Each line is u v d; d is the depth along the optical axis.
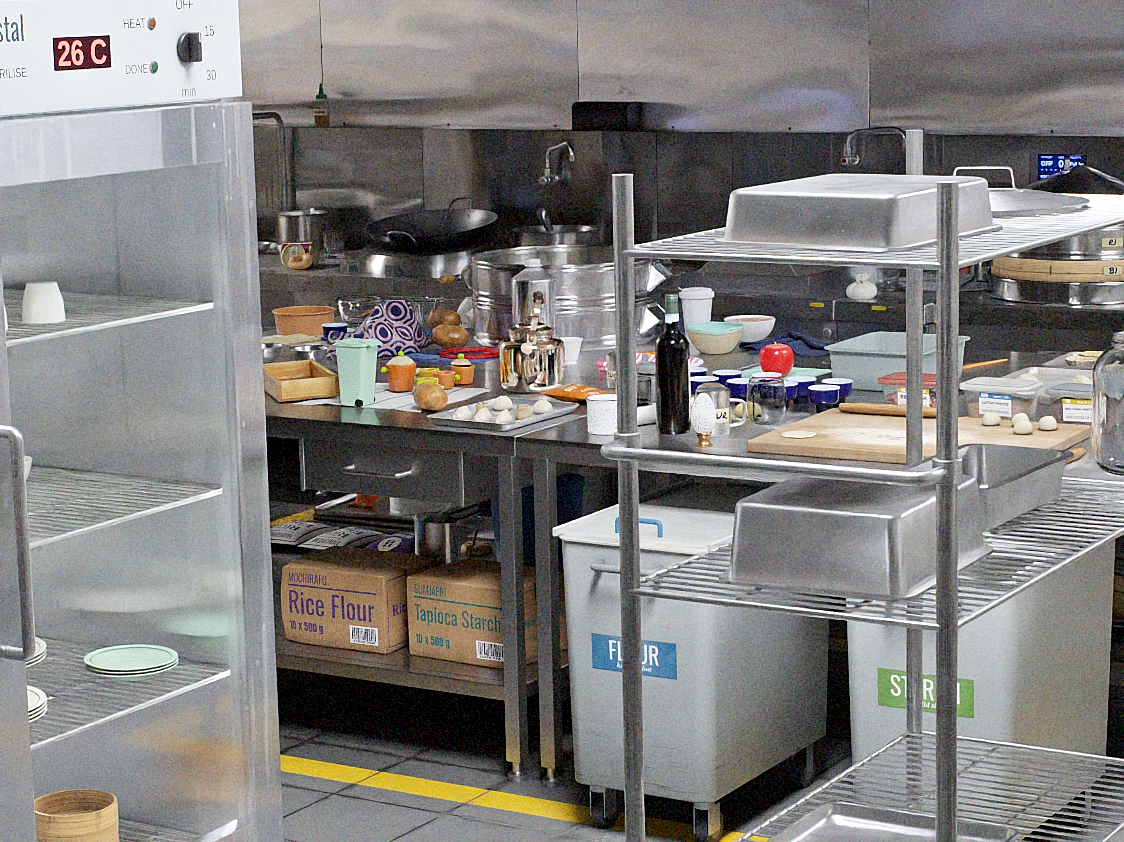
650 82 9.128
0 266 3.807
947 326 2.894
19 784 3.919
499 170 9.379
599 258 7.313
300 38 9.897
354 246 9.761
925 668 4.943
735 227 3.130
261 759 4.436
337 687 6.602
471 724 6.246
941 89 8.559
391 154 9.618
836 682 6.540
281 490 9.215
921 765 3.816
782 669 5.476
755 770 5.408
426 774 5.860
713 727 5.227
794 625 5.507
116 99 4.033
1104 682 5.323
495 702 6.431
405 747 6.070
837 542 3.115
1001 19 8.411
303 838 5.440
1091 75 8.282
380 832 5.467
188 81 4.179
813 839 3.485
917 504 3.141
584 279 6.828
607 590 5.274
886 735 5.013
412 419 5.862
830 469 2.931
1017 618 4.854
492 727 6.216
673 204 9.024
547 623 5.675
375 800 5.682
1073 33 8.291
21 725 3.914
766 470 2.974
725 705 5.259
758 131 8.867
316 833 5.470
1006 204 3.424
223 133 4.231
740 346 6.842
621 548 3.167
